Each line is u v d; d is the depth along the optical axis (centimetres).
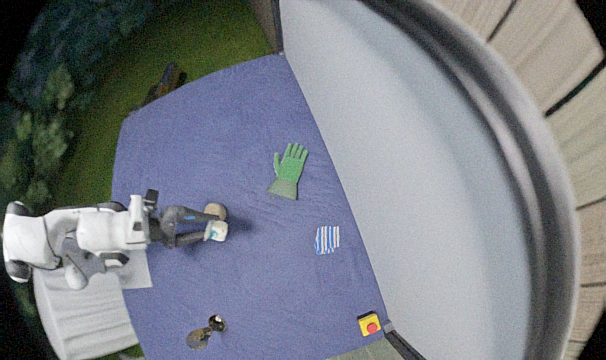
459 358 16.5
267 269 61.9
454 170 18.0
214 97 86.6
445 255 22.4
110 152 157.3
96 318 45.0
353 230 66.8
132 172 72.8
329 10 30.0
